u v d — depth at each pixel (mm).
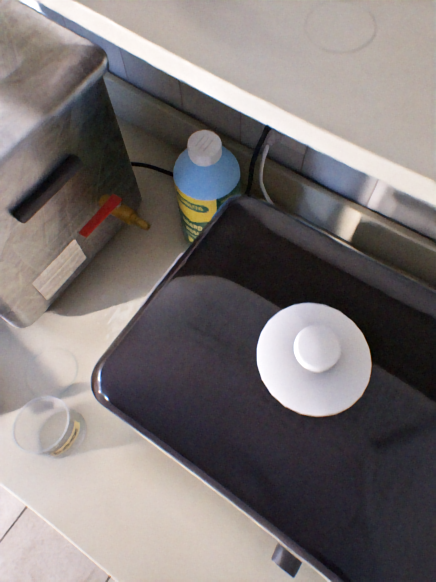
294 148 665
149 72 733
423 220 641
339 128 324
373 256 736
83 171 592
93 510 588
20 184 516
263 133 585
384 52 353
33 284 620
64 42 528
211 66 348
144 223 639
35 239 580
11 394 646
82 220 641
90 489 597
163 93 752
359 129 324
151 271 724
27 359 666
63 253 640
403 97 335
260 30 364
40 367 661
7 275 572
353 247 743
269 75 345
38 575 1343
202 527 580
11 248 554
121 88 780
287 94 337
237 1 376
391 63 349
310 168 686
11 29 531
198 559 567
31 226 563
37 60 513
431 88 338
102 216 621
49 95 499
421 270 700
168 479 601
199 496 593
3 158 470
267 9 373
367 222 682
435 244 653
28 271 600
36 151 512
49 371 659
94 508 589
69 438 573
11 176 500
